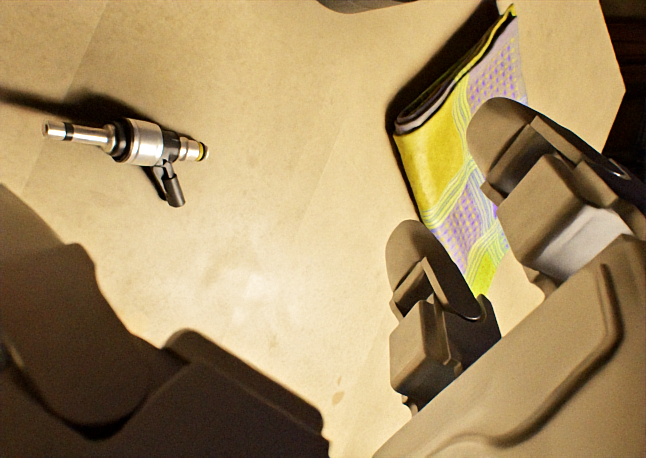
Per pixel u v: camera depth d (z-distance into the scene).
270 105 0.244
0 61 0.163
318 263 0.299
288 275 0.284
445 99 0.308
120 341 0.050
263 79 0.238
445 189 0.357
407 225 0.171
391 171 0.327
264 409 0.051
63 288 0.052
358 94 0.286
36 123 0.175
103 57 0.185
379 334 0.368
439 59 0.332
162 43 0.199
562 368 0.056
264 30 0.231
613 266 0.063
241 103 0.232
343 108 0.280
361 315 0.345
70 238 0.193
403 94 0.315
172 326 0.237
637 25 1.621
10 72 0.166
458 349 0.120
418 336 0.126
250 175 0.247
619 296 0.057
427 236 0.165
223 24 0.215
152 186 0.212
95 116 0.188
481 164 0.133
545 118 0.126
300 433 0.051
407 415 0.434
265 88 0.240
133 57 0.192
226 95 0.226
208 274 0.244
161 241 0.222
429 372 0.121
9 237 0.056
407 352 0.128
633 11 1.715
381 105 0.303
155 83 0.201
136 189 0.207
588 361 0.053
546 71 0.452
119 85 0.191
